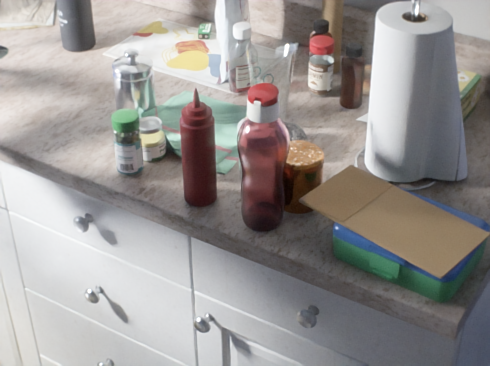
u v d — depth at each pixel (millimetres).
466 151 1580
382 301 1290
